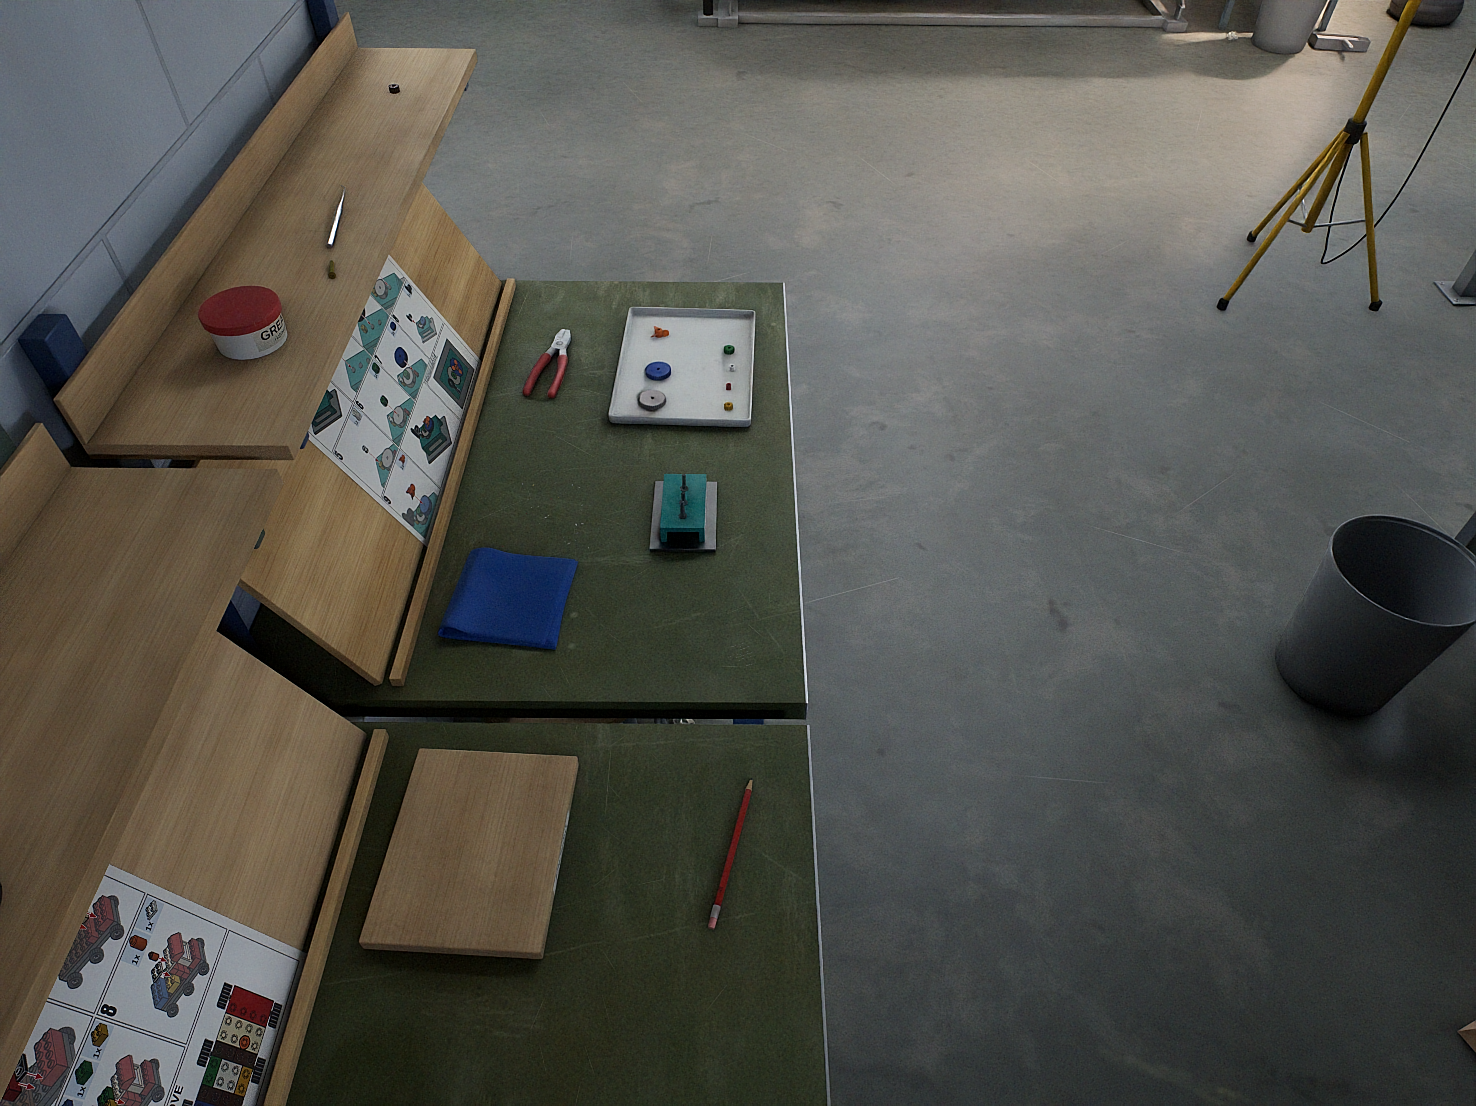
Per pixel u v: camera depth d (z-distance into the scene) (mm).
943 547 2531
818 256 3486
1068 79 4554
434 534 1337
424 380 1460
